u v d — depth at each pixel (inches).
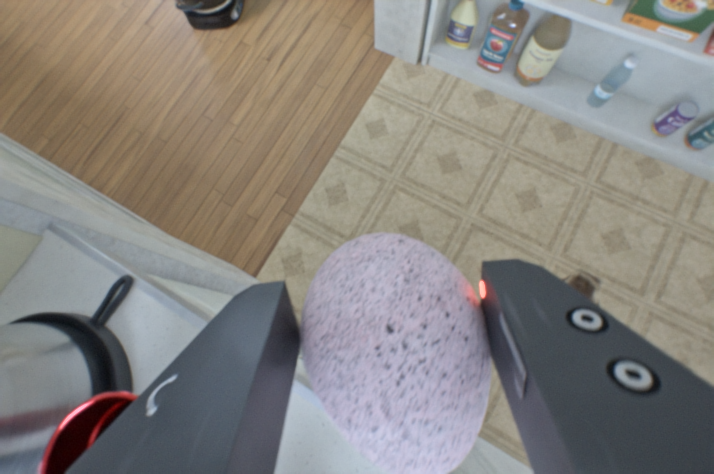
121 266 16.39
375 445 4.02
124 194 57.88
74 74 64.57
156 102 61.65
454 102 56.88
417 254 4.26
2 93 64.86
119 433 3.11
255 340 3.77
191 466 2.75
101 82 63.65
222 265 39.10
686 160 49.22
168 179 57.86
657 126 48.68
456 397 3.83
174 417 3.15
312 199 54.94
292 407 14.34
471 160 54.30
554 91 52.68
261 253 53.56
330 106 58.57
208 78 61.93
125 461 2.88
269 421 3.59
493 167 53.75
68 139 61.33
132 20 66.47
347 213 53.93
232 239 54.47
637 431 2.47
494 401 46.18
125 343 15.53
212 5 59.02
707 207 49.78
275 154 57.31
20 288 16.56
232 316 4.16
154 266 25.81
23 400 11.24
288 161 56.82
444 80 57.98
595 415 2.59
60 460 10.14
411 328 3.73
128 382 14.80
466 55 55.37
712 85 44.82
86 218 18.89
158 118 60.83
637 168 51.89
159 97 61.85
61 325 14.78
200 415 3.12
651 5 36.55
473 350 3.96
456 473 19.11
